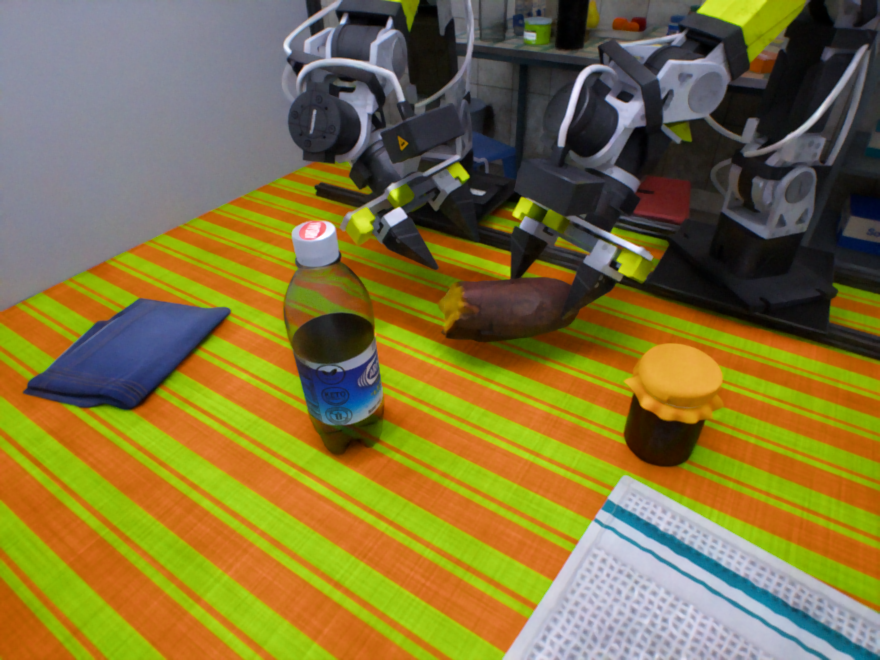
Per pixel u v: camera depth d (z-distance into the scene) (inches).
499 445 20.21
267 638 14.90
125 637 14.91
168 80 31.07
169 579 16.25
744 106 84.93
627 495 18.30
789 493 18.34
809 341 24.70
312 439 20.55
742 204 25.79
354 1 22.18
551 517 17.79
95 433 20.88
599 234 20.92
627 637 14.71
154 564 16.63
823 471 19.02
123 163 30.41
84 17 26.44
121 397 21.39
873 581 15.85
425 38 27.97
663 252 31.17
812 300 25.31
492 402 21.96
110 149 29.56
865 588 15.69
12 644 14.74
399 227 21.37
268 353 24.55
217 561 16.70
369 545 17.09
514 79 103.73
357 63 19.72
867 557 16.45
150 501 18.43
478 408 21.71
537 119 105.47
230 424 21.19
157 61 30.19
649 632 14.80
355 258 31.08
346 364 17.10
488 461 19.63
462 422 21.13
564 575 16.13
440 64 28.83
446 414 21.48
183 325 25.52
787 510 17.82
